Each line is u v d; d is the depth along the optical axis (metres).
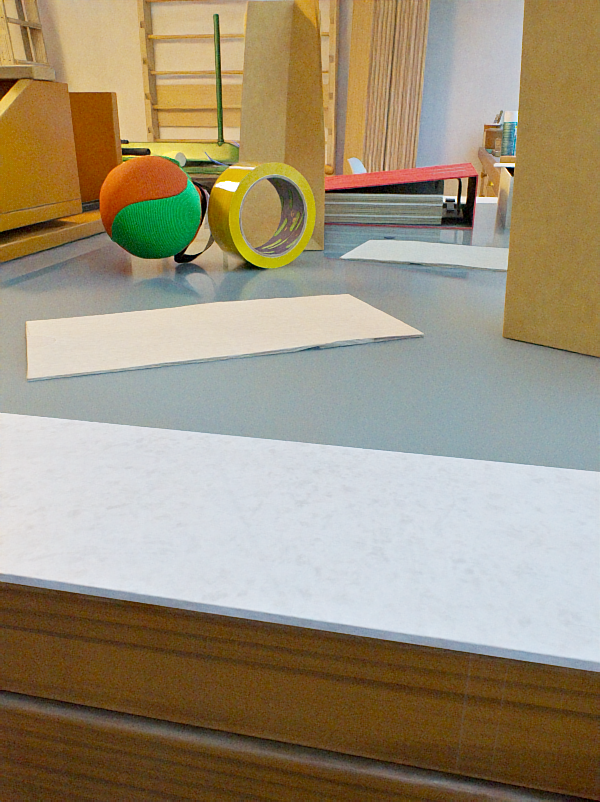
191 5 4.354
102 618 0.226
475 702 0.206
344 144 4.475
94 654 0.233
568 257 0.436
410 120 4.125
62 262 0.726
